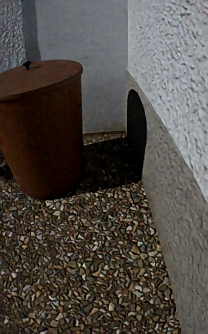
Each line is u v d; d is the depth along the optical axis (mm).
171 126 508
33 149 640
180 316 447
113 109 1089
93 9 736
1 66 833
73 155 757
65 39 819
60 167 735
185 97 406
